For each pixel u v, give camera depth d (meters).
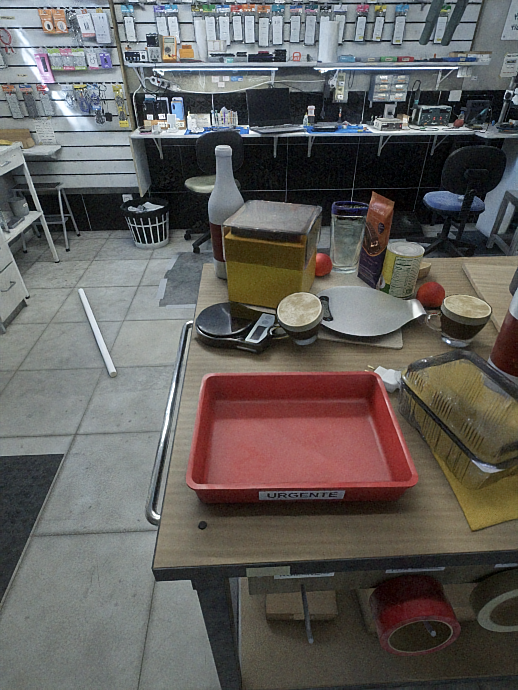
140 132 2.882
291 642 0.926
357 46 2.889
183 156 3.291
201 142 2.692
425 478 0.507
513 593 0.486
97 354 2.167
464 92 3.107
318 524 0.459
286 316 0.686
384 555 0.430
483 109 3.125
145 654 1.094
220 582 0.507
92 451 1.645
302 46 2.874
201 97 3.045
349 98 3.095
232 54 2.626
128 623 1.153
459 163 2.576
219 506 0.477
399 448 0.492
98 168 3.248
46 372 2.048
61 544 1.337
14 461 1.602
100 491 1.497
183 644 1.112
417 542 0.441
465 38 2.890
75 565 1.283
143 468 1.578
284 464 0.521
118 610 1.180
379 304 0.803
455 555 0.432
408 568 0.446
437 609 0.466
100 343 2.192
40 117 3.011
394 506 0.476
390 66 2.698
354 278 0.937
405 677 0.874
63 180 3.292
